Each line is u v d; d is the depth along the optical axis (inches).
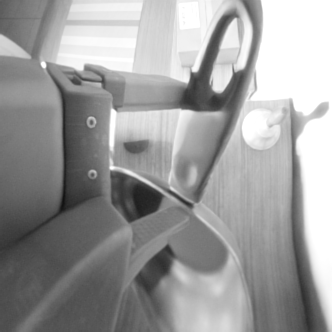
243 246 12.48
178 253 8.00
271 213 13.83
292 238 12.67
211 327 6.42
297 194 14.64
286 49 21.32
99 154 2.61
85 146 2.43
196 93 4.35
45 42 54.44
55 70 2.99
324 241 9.76
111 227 1.98
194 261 7.54
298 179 15.16
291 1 20.03
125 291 11.16
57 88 2.26
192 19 32.41
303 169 14.63
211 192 14.89
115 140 16.43
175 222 4.90
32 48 53.13
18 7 60.38
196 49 30.29
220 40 4.23
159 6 61.19
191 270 7.63
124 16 59.22
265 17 29.91
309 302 11.35
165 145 16.62
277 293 11.28
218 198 14.64
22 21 57.59
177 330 6.87
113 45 55.05
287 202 14.24
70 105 2.29
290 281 11.53
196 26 31.90
